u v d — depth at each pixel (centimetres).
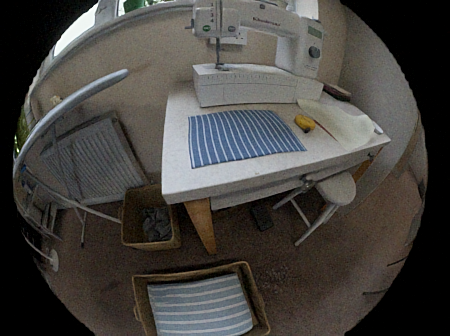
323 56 49.2
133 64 39.8
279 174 20.7
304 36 22.0
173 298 47.5
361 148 24.9
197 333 32.2
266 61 52.0
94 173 61.5
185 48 41.7
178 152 22.5
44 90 20.2
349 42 34.7
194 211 26.7
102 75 37.0
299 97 34.9
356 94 52.3
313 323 35.5
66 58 19.2
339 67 54.0
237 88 30.2
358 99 52.3
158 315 38.6
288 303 51.5
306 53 26.2
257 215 87.3
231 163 20.9
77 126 47.1
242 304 45.3
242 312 41.5
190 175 19.5
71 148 45.1
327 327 27.3
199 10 16.3
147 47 36.5
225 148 22.8
